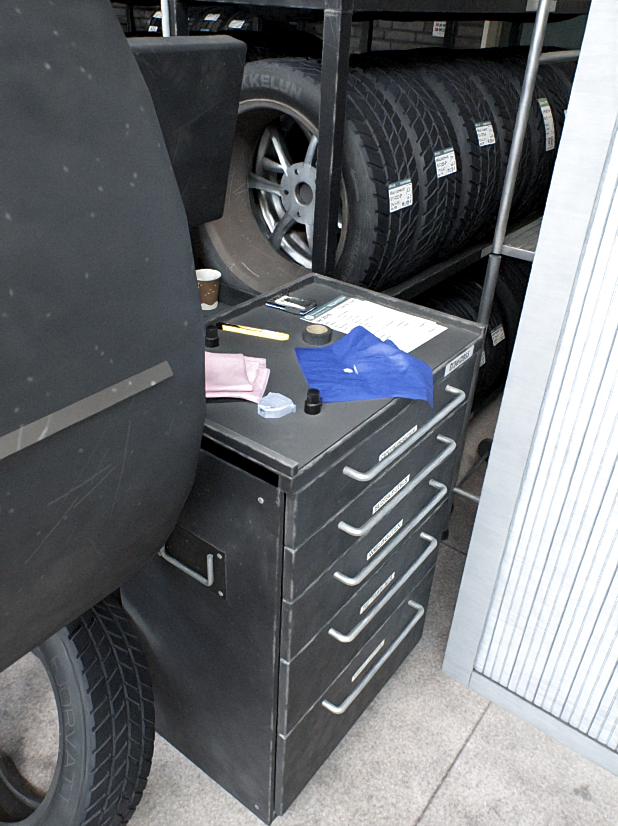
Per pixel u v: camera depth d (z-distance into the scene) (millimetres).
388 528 1234
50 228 562
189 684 1299
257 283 1810
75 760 1147
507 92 2008
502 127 1958
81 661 1181
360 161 1465
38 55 559
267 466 900
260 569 1003
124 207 615
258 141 1901
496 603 1616
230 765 1331
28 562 653
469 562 1600
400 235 1612
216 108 1238
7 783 1411
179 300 683
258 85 1539
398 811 1500
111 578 844
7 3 547
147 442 711
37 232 554
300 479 897
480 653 1714
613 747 1574
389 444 1102
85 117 584
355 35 4417
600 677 1518
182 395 729
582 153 1108
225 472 960
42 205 557
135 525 779
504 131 1957
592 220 1154
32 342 565
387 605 1387
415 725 1677
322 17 1463
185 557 1116
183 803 1494
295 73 1486
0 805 1456
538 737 1665
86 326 603
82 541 709
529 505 1452
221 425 972
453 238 1933
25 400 570
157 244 647
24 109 544
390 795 1529
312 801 1510
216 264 1853
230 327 1231
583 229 1153
